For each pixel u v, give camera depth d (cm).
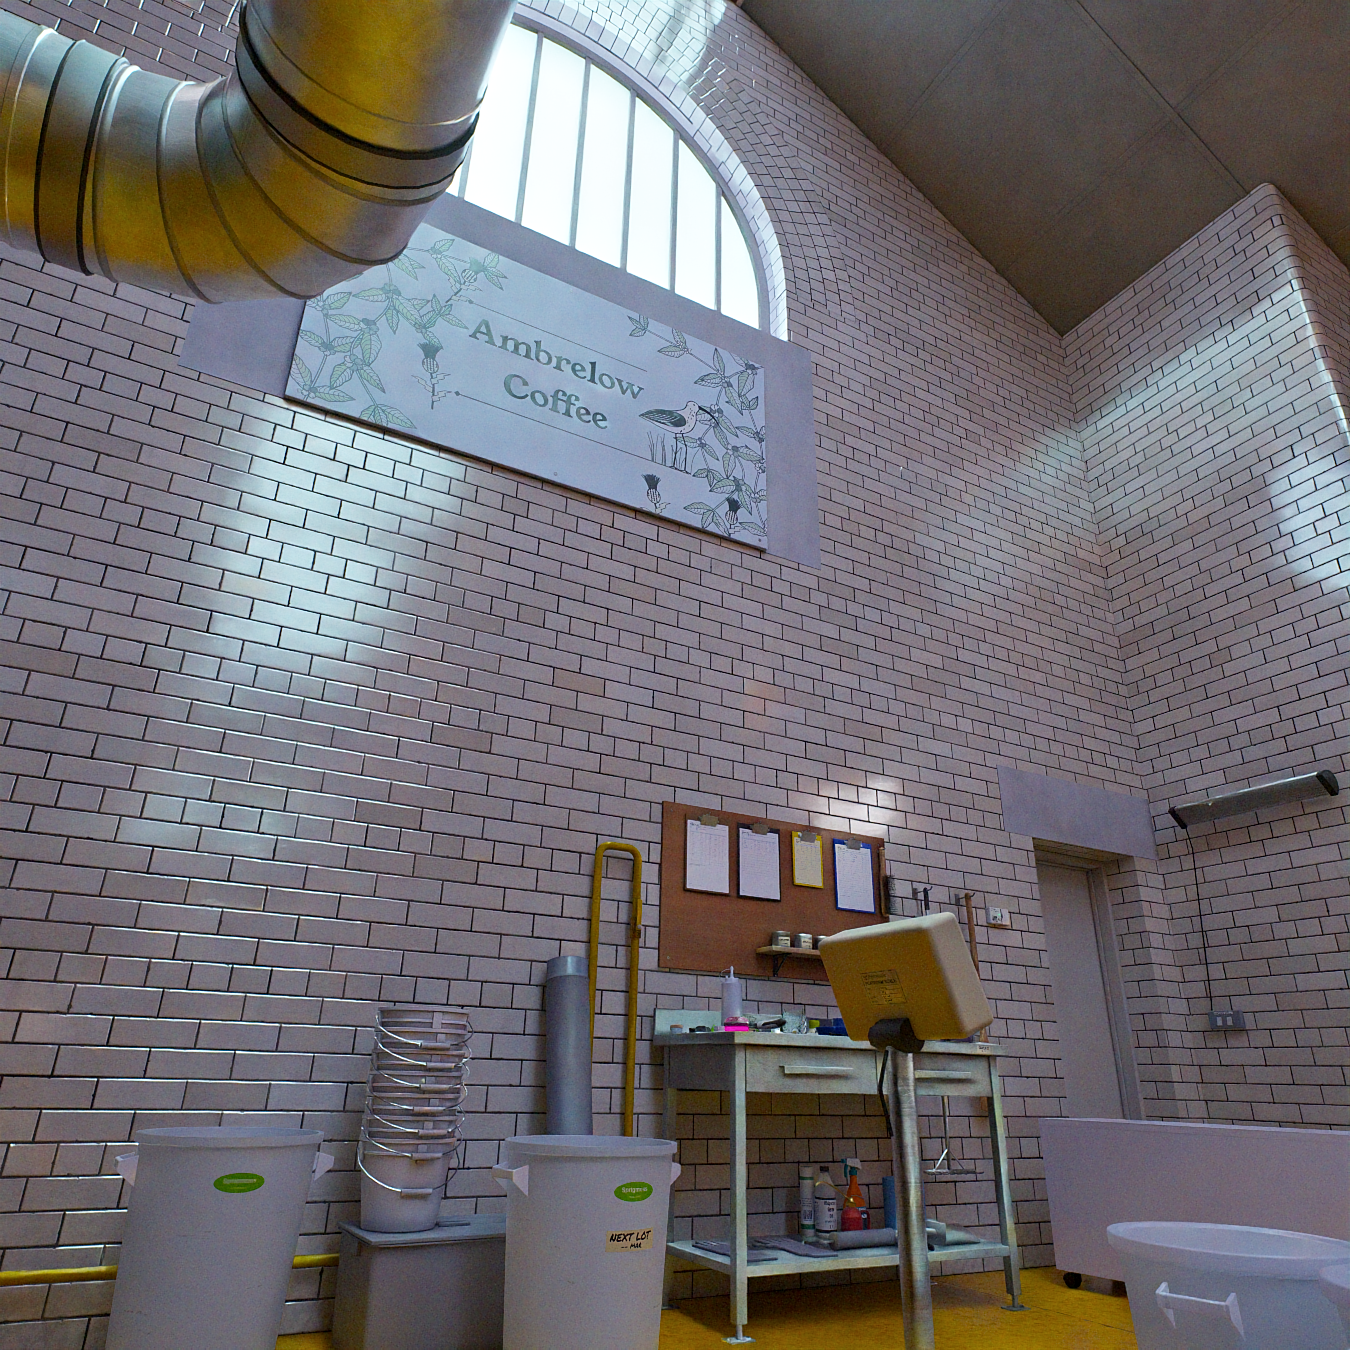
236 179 111.4
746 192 602.1
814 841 436.2
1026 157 644.8
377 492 392.6
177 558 343.9
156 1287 229.5
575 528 435.8
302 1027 311.4
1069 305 701.4
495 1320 267.5
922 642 524.8
